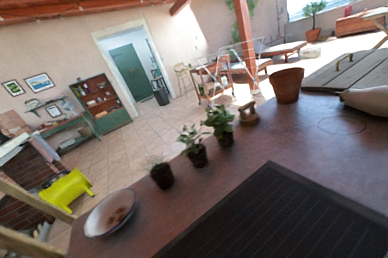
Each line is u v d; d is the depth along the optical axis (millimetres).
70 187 1822
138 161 2405
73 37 3523
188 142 407
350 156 332
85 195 2096
